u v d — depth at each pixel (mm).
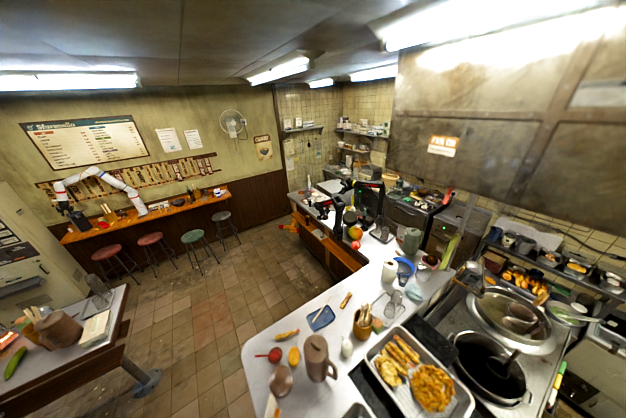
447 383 827
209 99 2672
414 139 990
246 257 3084
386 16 686
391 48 794
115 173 2413
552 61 572
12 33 631
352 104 3672
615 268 1329
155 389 1700
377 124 3336
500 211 1781
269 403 768
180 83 2238
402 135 1038
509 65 644
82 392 1712
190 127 2675
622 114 504
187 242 2573
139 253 2915
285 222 3901
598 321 1297
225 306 2358
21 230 1974
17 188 2064
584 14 508
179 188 2879
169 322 2224
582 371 1336
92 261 2644
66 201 2097
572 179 606
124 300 1465
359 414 821
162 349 1979
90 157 2258
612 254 1342
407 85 939
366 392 917
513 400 978
